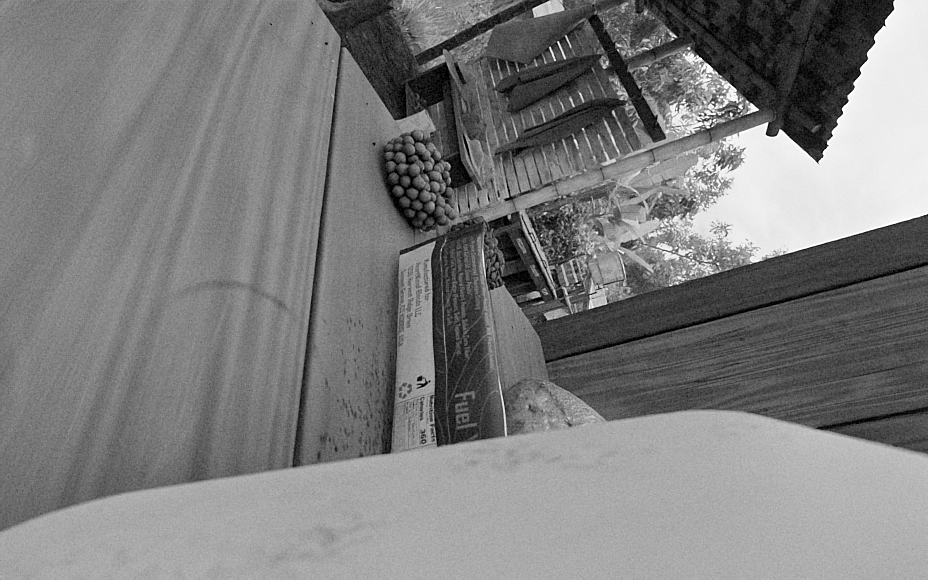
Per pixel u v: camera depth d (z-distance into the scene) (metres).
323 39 0.263
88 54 0.115
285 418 0.143
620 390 0.705
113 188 0.111
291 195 0.184
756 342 0.664
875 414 0.571
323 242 0.200
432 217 0.303
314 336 0.173
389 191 0.292
